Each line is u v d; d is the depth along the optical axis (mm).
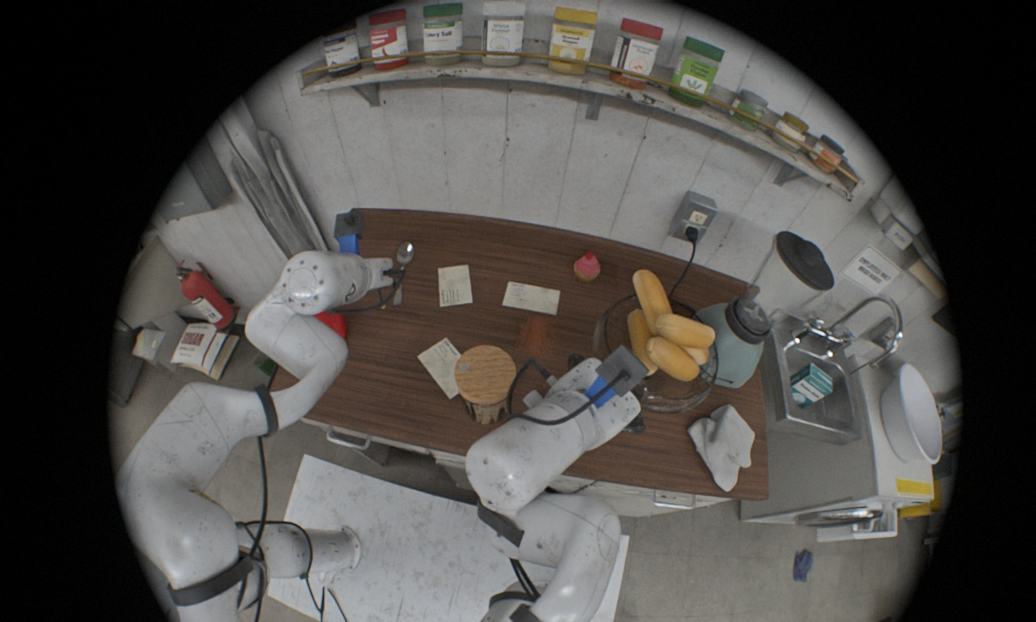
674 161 568
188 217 749
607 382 361
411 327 734
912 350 782
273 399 275
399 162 659
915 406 824
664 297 584
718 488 658
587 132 551
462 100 507
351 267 365
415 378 688
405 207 796
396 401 665
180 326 1456
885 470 753
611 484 777
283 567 409
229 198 710
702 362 616
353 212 413
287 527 455
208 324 1445
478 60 407
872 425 813
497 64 377
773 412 843
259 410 264
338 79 373
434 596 678
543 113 524
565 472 649
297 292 303
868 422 826
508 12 284
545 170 657
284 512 1307
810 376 791
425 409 665
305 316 338
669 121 486
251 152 512
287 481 1365
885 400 823
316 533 557
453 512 758
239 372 1539
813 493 1041
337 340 358
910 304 624
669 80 395
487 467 287
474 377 546
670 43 332
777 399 831
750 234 679
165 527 138
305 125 528
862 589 1355
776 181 520
